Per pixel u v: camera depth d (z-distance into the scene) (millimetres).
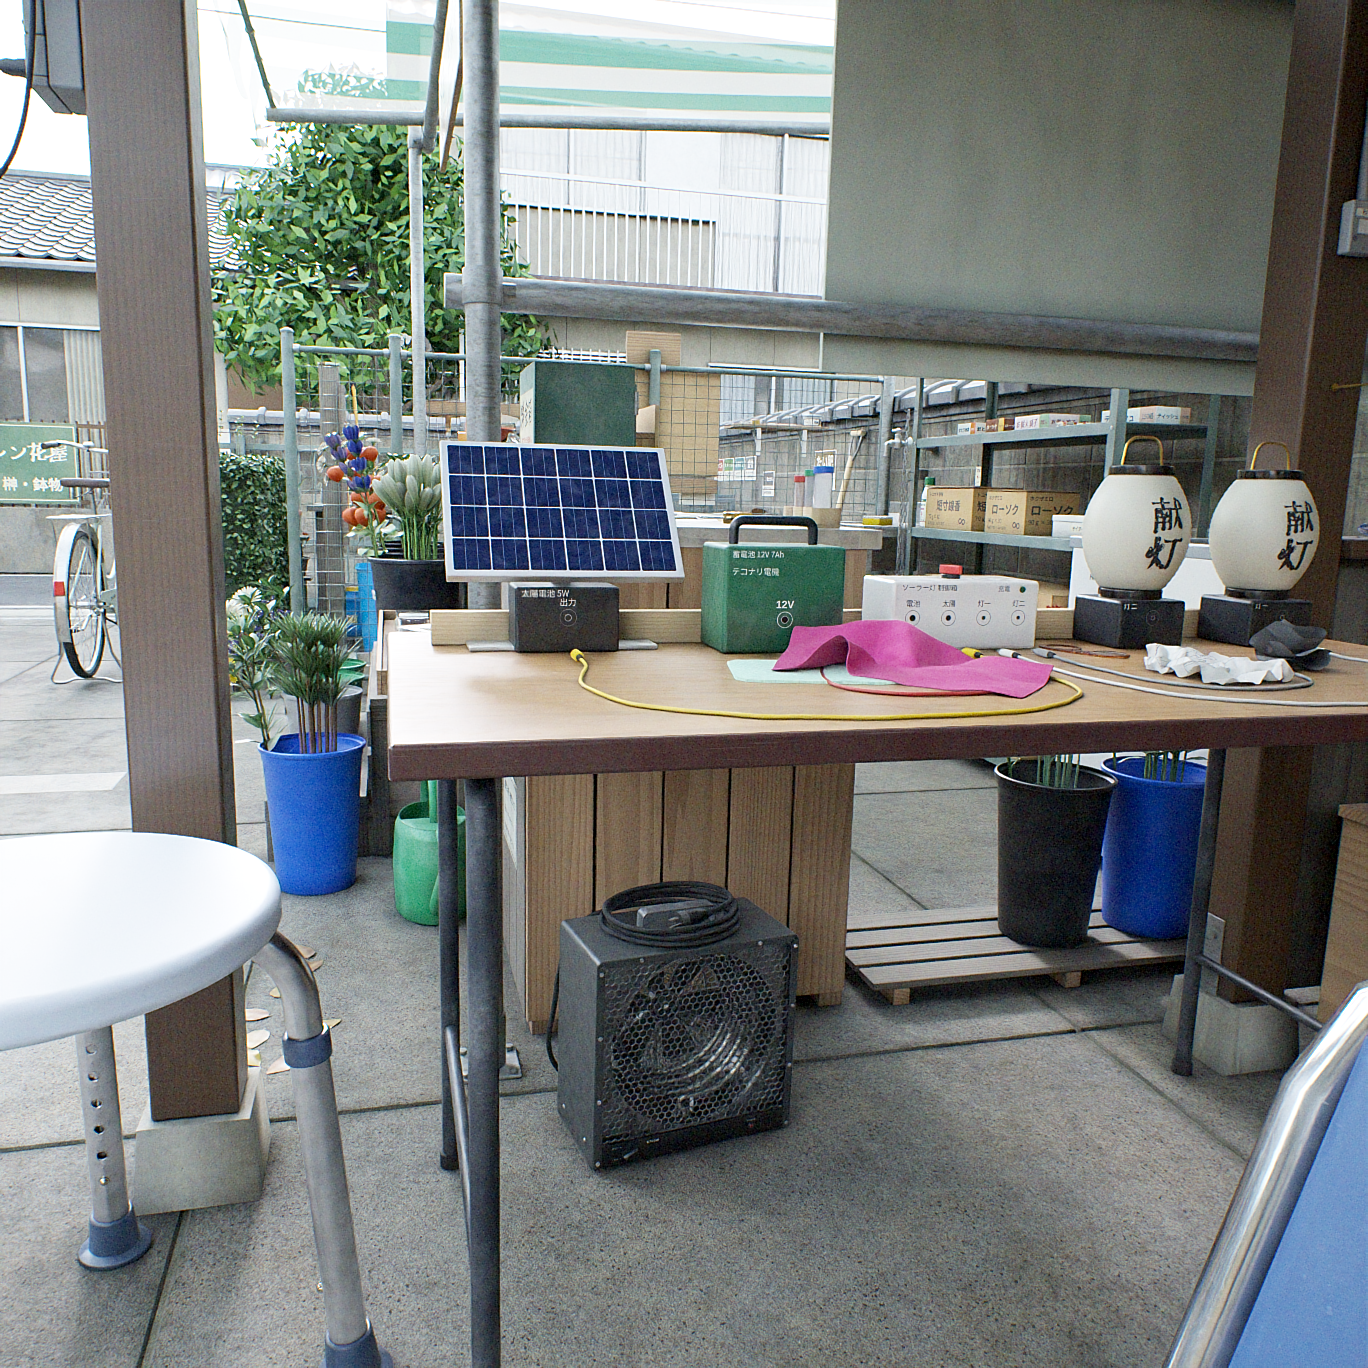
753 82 3935
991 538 3576
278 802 2436
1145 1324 1243
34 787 3289
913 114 1744
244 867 1081
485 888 870
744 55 3666
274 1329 1204
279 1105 1639
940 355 1826
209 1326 1206
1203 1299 311
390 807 3176
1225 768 1800
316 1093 1062
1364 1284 272
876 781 3602
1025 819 2140
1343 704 1047
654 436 2057
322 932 2277
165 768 1321
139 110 1197
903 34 1718
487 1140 908
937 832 3066
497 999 895
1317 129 1595
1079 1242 1378
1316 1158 295
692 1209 1424
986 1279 1309
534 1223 1389
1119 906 2264
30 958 864
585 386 1754
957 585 1359
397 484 2691
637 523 1306
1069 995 2070
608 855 1836
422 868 2299
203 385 1263
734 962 1677
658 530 1308
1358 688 1155
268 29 3389
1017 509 3504
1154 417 3051
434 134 4158
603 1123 1497
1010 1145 1583
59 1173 1465
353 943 2226
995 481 4334
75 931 918
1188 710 1007
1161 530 1389
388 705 949
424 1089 1692
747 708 965
